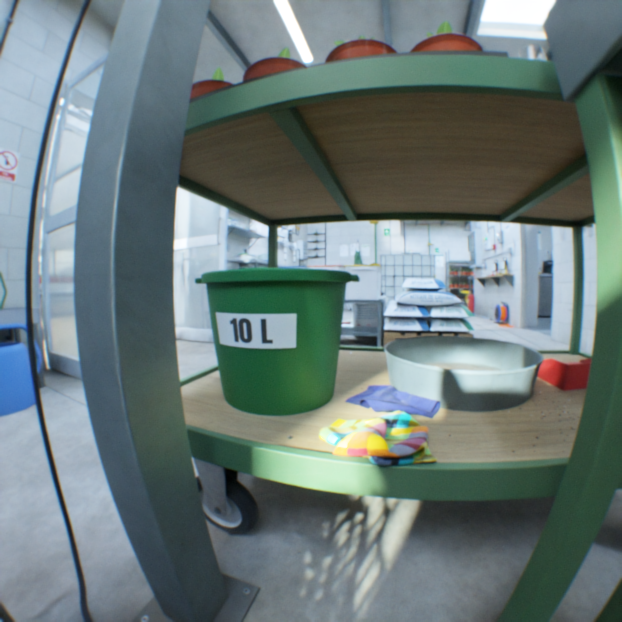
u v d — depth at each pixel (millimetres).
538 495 245
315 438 389
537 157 395
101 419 222
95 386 219
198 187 615
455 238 9317
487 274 4439
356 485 307
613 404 152
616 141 134
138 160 207
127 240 210
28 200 1214
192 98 407
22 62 924
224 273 425
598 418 165
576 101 165
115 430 216
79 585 254
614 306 158
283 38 1932
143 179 218
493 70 223
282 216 982
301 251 6485
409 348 765
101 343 209
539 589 172
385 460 301
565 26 139
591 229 1717
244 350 447
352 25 1769
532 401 449
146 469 220
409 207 837
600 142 150
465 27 1595
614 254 156
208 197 659
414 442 307
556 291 2383
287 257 5950
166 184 248
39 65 1026
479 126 343
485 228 4755
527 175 480
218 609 283
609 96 130
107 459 229
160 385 252
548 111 263
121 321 208
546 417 376
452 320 2320
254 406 463
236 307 436
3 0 693
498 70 221
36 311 1070
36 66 1011
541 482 244
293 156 504
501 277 4062
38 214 1301
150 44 182
